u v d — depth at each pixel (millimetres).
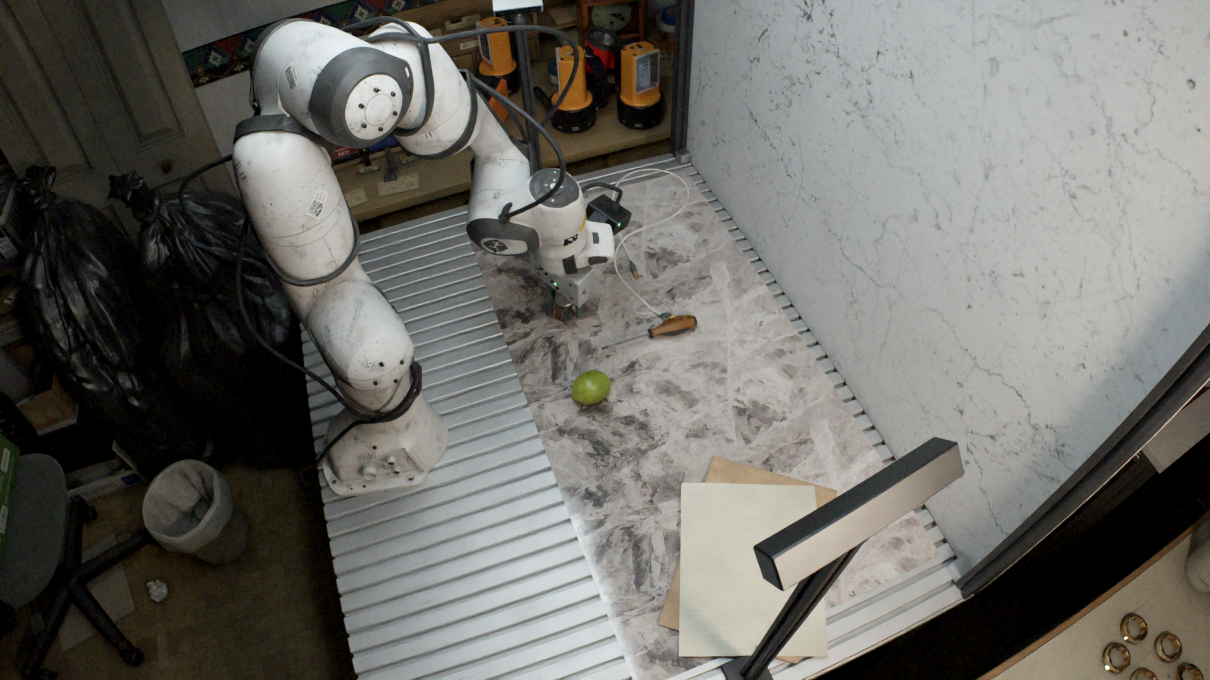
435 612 992
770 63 1128
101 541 1900
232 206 1596
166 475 1773
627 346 1285
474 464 1143
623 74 1757
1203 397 1282
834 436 1164
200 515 1892
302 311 866
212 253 1493
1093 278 640
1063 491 725
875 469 1124
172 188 1846
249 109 1961
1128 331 611
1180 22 450
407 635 970
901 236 948
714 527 1061
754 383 1232
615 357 1270
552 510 1093
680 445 1160
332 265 773
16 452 1529
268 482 2052
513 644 964
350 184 1743
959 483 975
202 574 1860
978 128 735
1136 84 514
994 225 763
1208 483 1962
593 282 1195
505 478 1127
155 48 1565
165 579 1843
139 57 1564
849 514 447
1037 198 684
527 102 1337
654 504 1096
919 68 794
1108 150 571
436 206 1774
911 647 1730
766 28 1100
